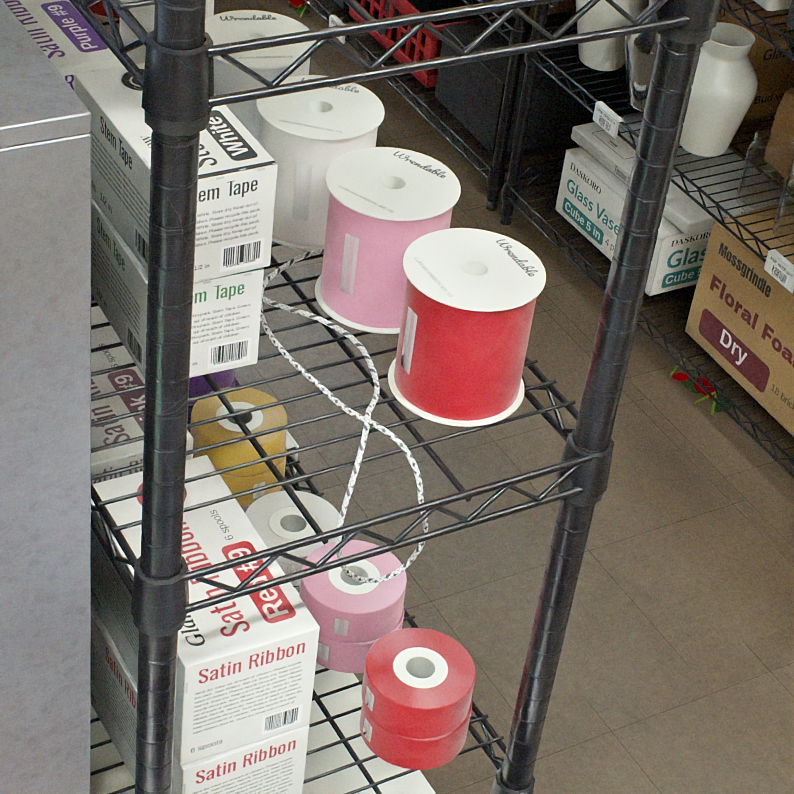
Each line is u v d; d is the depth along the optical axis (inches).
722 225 122.97
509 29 140.79
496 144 146.48
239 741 52.44
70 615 42.83
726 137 126.44
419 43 156.47
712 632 113.89
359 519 118.67
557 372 133.58
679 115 42.70
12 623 42.02
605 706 108.00
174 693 46.44
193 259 38.15
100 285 51.24
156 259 37.90
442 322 47.56
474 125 151.00
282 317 135.33
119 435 56.63
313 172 53.68
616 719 107.28
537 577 116.14
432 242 49.12
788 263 117.74
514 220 149.37
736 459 127.77
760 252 120.15
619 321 46.33
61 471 39.93
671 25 40.64
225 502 54.71
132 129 47.22
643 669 110.73
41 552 41.11
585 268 144.87
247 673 50.72
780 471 127.23
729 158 139.87
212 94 35.86
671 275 135.36
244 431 48.49
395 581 60.60
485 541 118.29
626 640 112.53
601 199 137.96
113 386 58.49
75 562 41.85
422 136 158.55
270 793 54.65
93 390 58.23
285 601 51.69
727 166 138.87
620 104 163.99
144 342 48.72
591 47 134.82
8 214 35.19
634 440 128.23
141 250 47.77
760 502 124.35
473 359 48.08
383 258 50.83
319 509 65.13
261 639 50.42
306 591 59.95
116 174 48.08
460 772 102.86
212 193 46.15
